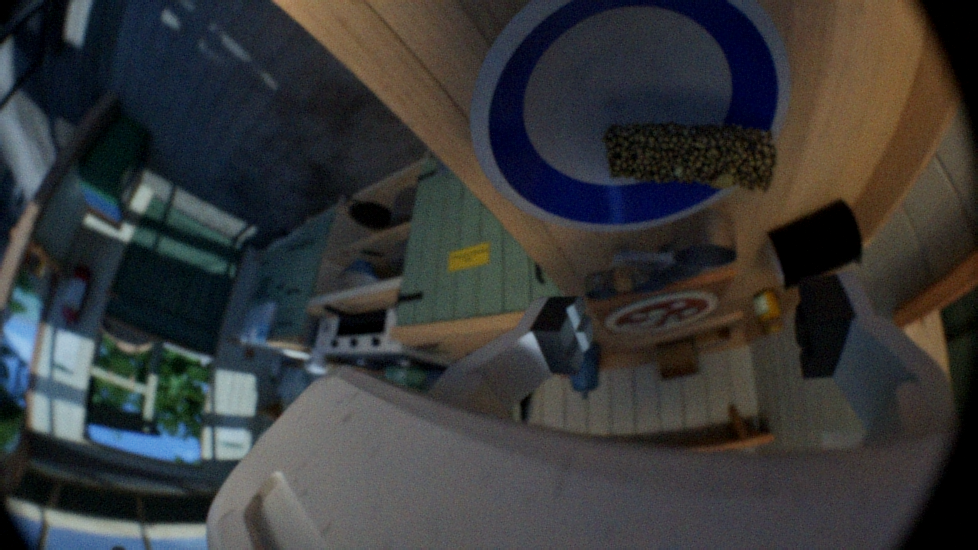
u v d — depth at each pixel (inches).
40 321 25.78
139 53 26.42
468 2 5.57
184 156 52.62
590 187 8.49
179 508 44.37
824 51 3.52
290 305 60.28
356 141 53.46
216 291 80.76
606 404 41.17
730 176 5.43
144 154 48.45
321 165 59.17
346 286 64.84
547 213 8.45
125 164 37.94
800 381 16.46
